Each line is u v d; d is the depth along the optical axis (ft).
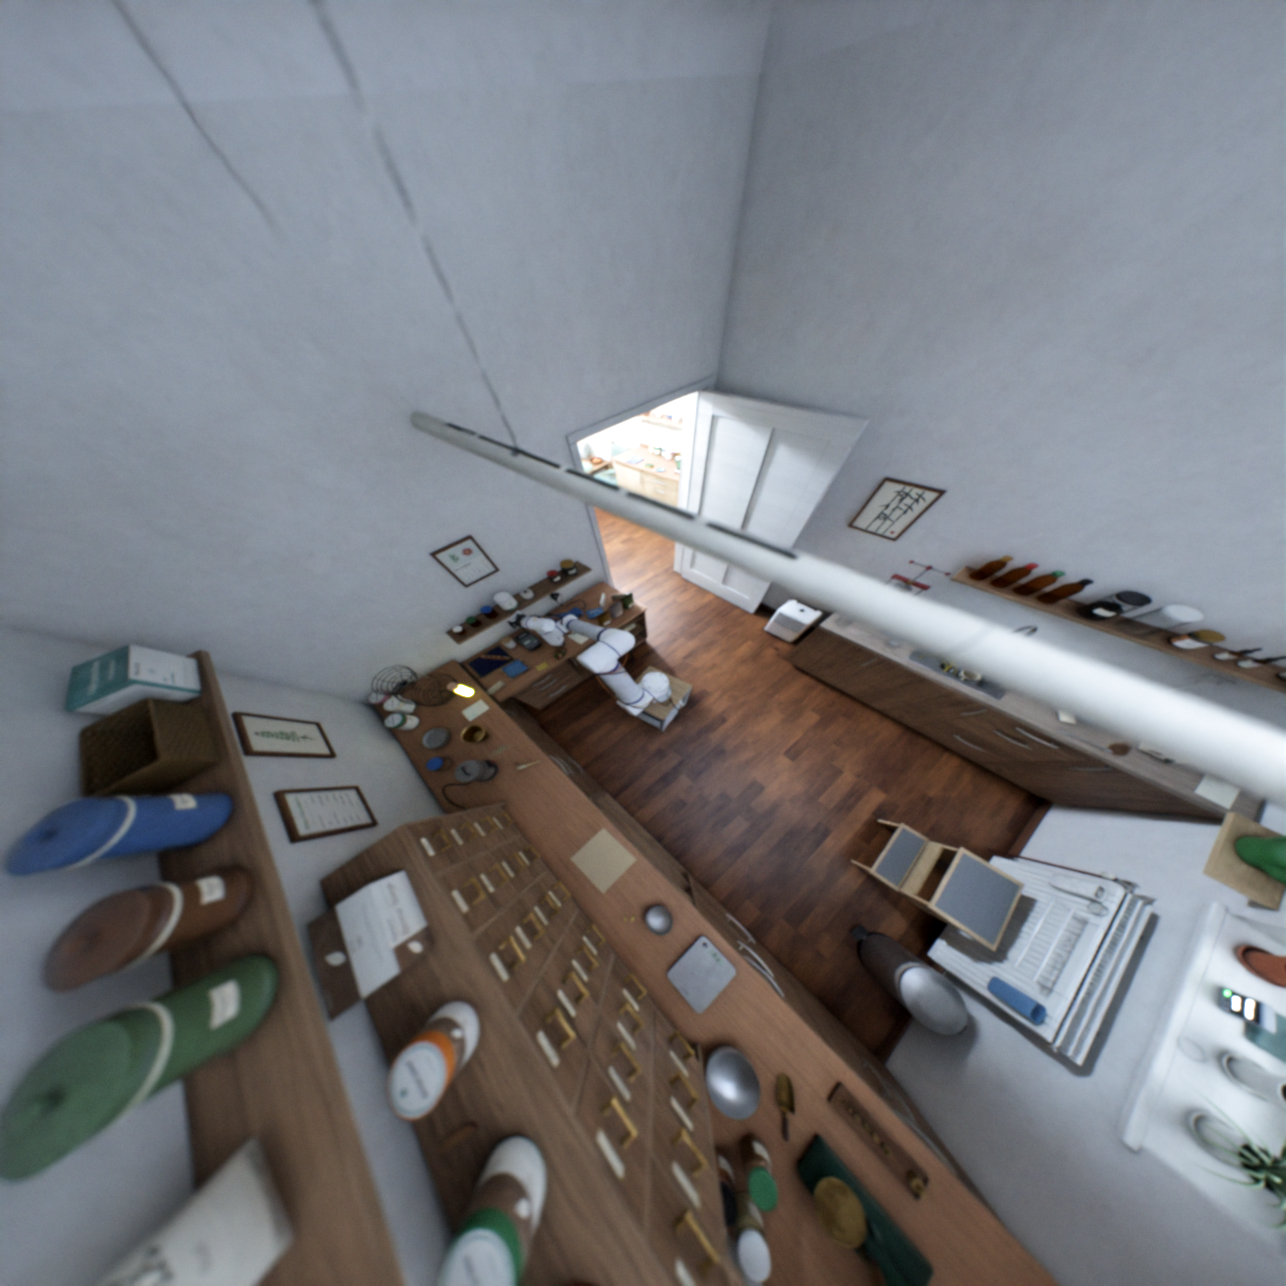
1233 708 4.914
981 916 4.947
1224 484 3.515
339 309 2.908
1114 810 5.813
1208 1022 3.498
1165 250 2.830
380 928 2.512
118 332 2.383
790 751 8.043
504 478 5.026
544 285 3.638
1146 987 3.906
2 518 2.653
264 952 2.044
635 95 3.036
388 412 3.626
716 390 6.297
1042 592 5.312
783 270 4.446
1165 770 4.843
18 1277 1.198
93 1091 1.343
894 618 1.392
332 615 4.965
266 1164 1.564
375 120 2.384
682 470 8.118
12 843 2.021
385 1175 1.969
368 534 4.430
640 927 4.369
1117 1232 2.880
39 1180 1.344
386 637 5.890
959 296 3.691
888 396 4.739
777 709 8.702
